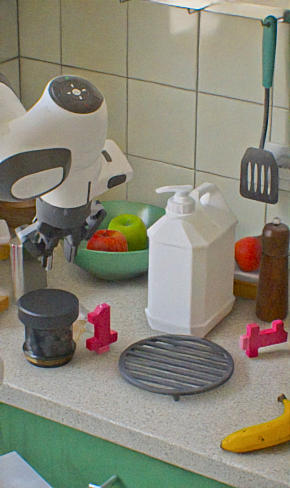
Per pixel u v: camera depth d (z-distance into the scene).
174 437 1.764
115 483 1.874
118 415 1.815
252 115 2.193
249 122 2.201
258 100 2.175
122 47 2.290
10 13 2.373
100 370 1.932
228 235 2.033
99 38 2.310
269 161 2.144
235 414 1.821
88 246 2.195
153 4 2.221
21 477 1.777
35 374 1.918
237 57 2.167
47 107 1.500
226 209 2.051
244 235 2.293
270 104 2.165
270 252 2.034
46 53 2.389
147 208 2.320
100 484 1.893
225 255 2.039
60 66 2.383
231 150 2.242
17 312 2.104
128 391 1.876
